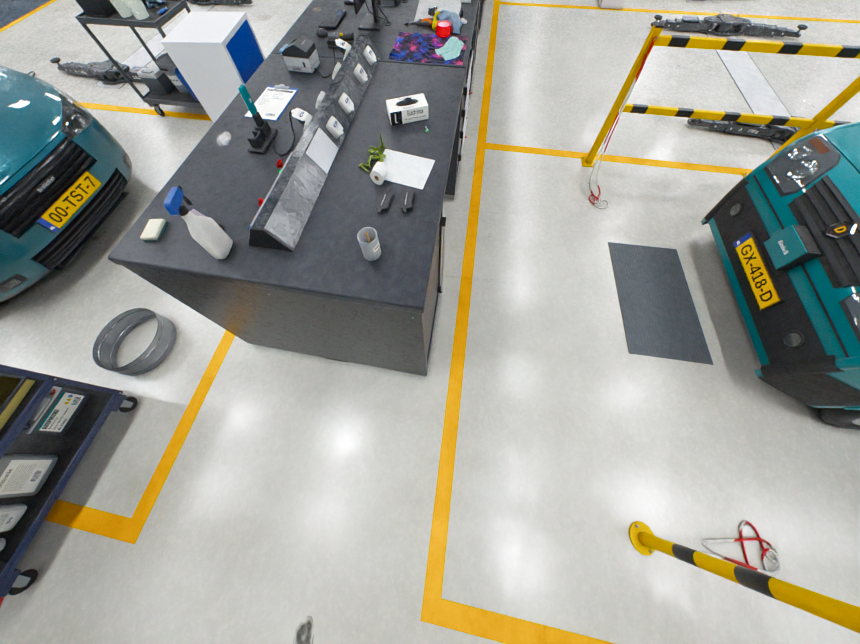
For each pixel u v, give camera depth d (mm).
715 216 2122
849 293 1382
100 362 1890
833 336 1400
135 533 1569
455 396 1865
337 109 1456
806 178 1646
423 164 1365
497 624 1384
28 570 1460
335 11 2110
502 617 1395
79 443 1591
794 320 1555
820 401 1563
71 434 1613
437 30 1916
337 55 1852
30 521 1434
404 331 1261
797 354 1521
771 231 1737
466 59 1802
